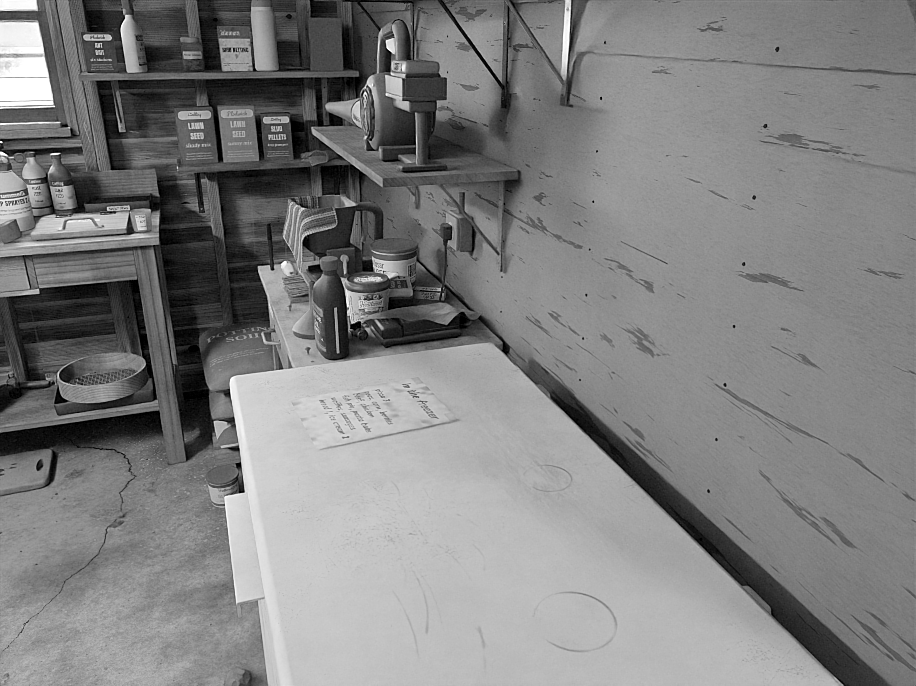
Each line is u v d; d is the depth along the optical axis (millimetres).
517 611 886
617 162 1256
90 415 2689
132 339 3086
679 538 1015
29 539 2375
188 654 1944
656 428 1251
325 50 2783
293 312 1979
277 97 3023
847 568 898
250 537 1042
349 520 1048
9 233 2335
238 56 2713
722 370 1068
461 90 1927
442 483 1134
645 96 1163
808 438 925
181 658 1932
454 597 908
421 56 2198
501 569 955
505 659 819
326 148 3162
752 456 1029
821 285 877
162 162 2968
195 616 2069
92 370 2898
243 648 1964
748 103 956
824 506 916
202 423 3073
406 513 1064
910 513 797
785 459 974
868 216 805
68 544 2353
